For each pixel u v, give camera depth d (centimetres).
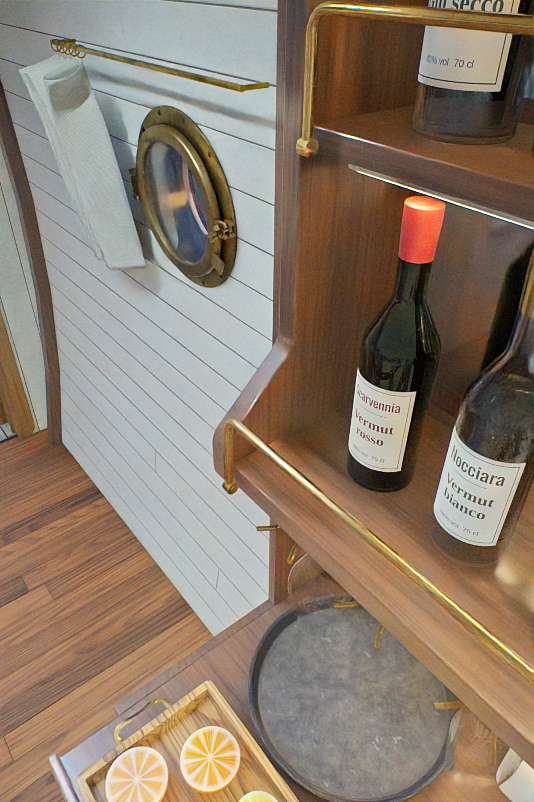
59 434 263.4
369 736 79.6
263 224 106.3
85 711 171.4
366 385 56.2
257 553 157.6
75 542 220.7
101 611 197.6
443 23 35.8
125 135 134.1
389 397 55.1
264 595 161.2
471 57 41.2
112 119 135.5
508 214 40.0
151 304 160.5
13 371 248.4
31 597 201.6
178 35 100.9
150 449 195.1
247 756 77.0
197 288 136.9
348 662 87.9
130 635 190.7
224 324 133.4
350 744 78.7
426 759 77.4
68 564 212.7
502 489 48.8
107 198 134.0
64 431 260.4
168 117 114.8
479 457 47.9
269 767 74.1
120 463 219.2
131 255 142.0
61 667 181.9
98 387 217.2
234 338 132.2
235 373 137.3
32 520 229.1
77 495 239.9
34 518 229.9
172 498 192.0
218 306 132.3
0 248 222.3
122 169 142.4
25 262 230.8
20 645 187.6
